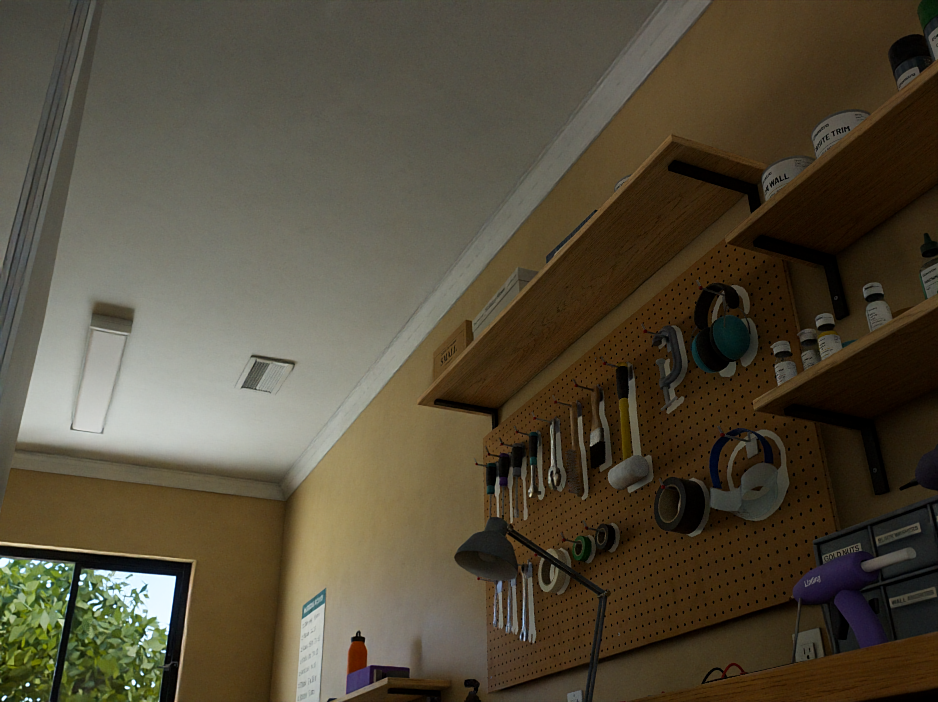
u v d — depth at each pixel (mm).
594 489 2390
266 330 3995
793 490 1741
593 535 2355
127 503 5336
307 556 5013
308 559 4982
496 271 3315
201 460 5344
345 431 4767
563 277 2366
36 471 5207
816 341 1586
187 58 2604
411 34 2537
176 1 2428
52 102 985
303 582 4990
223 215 3258
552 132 2896
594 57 2620
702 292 2027
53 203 1078
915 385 1503
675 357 2127
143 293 3713
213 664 5158
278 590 5479
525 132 2894
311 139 2910
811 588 1013
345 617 4200
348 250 3461
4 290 878
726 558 1878
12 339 862
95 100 2747
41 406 4657
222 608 5305
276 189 3131
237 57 2603
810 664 820
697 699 948
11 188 3110
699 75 2336
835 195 1615
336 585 4420
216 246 3427
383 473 4076
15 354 930
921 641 722
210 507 5522
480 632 2904
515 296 2562
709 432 2001
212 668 5147
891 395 1536
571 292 2432
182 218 3270
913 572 1280
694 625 1931
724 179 2002
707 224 2169
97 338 3912
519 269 2575
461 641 3020
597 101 2735
